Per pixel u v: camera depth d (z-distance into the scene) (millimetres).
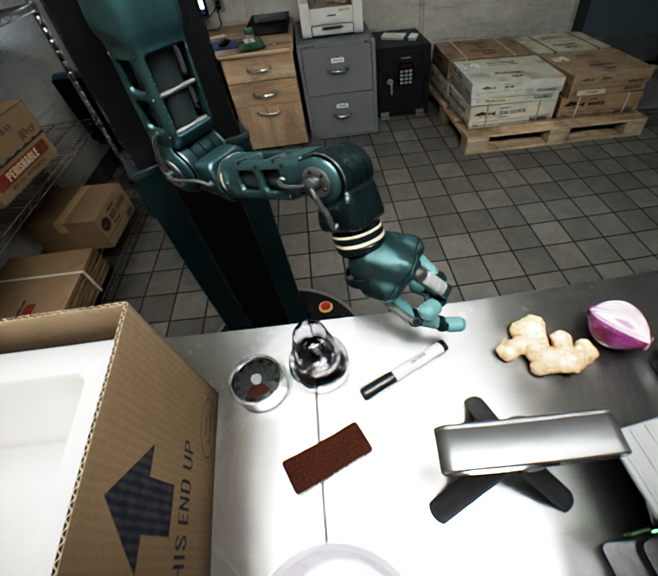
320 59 2241
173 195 729
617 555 302
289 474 400
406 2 2630
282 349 539
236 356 535
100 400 256
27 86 1840
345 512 380
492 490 382
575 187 2028
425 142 2503
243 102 2313
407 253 415
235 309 1034
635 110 2361
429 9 2678
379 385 470
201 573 326
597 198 1945
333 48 2201
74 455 257
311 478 395
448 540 352
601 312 492
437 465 407
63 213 1686
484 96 2182
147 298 1697
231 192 508
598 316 485
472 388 471
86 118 1859
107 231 1711
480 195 2048
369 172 413
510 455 277
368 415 458
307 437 444
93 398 290
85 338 351
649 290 552
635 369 464
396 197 2097
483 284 1603
